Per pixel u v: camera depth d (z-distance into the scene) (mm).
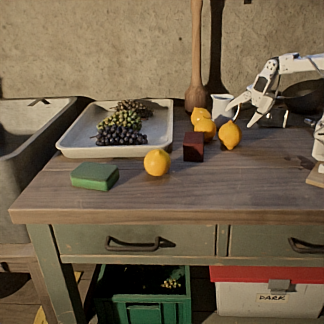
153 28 1039
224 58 1069
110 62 1103
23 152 742
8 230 800
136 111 1029
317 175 642
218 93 1129
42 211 607
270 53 1050
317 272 881
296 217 571
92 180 649
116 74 1122
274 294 874
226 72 1091
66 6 1026
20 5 1034
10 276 1159
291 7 981
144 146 752
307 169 687
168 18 1021
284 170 689
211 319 1004
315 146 649
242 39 1036
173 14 1014
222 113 879
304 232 621
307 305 949
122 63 1102
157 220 597
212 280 888
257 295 938
